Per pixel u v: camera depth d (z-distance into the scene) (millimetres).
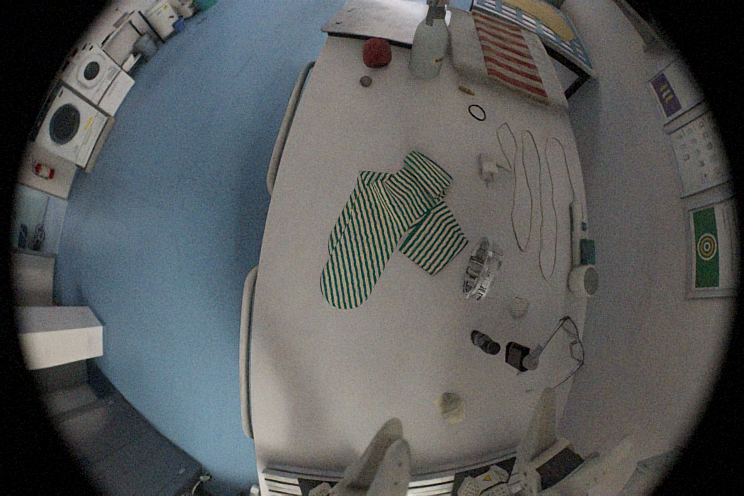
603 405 313
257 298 377
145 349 1160
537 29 480
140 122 1383
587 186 618
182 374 1153
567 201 402
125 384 1106
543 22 500
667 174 247
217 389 1152
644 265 327
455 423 350
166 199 1285
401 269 384
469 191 399
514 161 404
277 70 1401
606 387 332
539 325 374
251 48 1448
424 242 384
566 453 88
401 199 374
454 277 383
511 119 421
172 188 1293
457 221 393
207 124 1350
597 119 545
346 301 376
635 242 371
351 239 384
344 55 436
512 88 401
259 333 370
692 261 168
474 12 430
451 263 386
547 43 494
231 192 1287
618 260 430
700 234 145
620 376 303
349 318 375
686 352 134
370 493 72
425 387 363
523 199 400
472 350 370
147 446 825
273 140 1325
